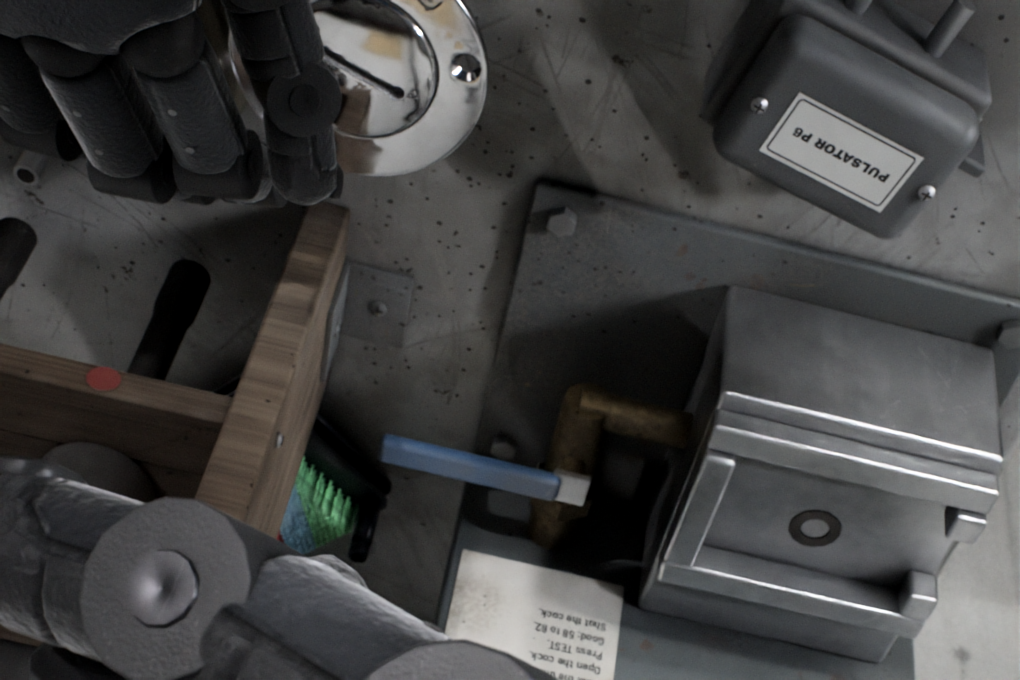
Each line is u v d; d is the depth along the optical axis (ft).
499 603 2.245
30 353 1.819
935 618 3.158
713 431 1.961
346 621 0.478
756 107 1.719
